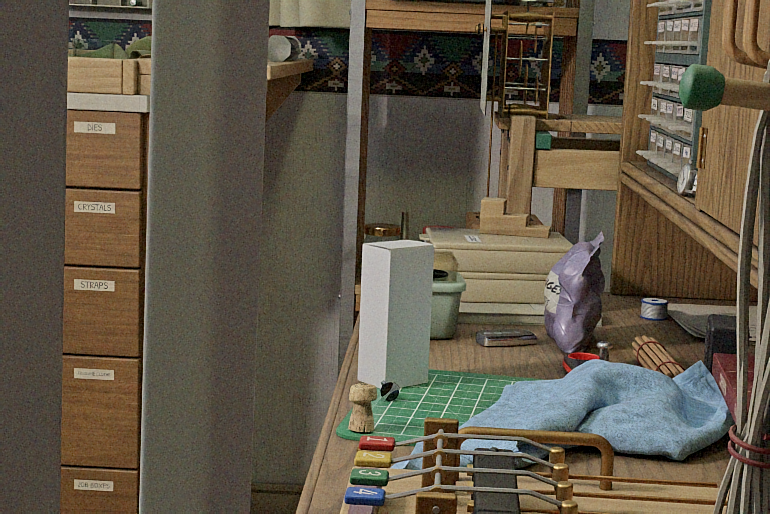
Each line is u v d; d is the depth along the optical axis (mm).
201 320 109
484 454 819
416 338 1215
